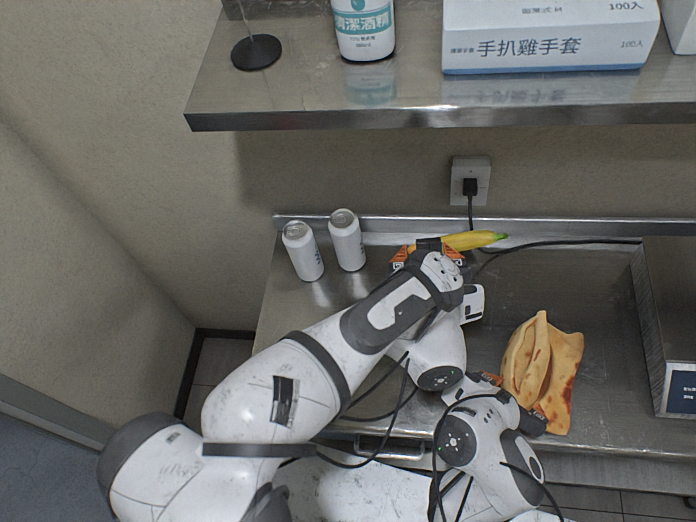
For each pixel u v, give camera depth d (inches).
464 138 40.02
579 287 45.07
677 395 37.49
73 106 42.03
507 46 24.67
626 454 38.38
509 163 41.78
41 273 49.17
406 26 28.91
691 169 39.92
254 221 53.41
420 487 43.98
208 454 19.90
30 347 48.10
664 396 37.70
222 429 19.78
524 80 25.58
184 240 58.40
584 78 25.08
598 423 39.41
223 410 19.87
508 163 41.79
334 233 44.08
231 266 62.38
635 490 57.05
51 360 50.80
